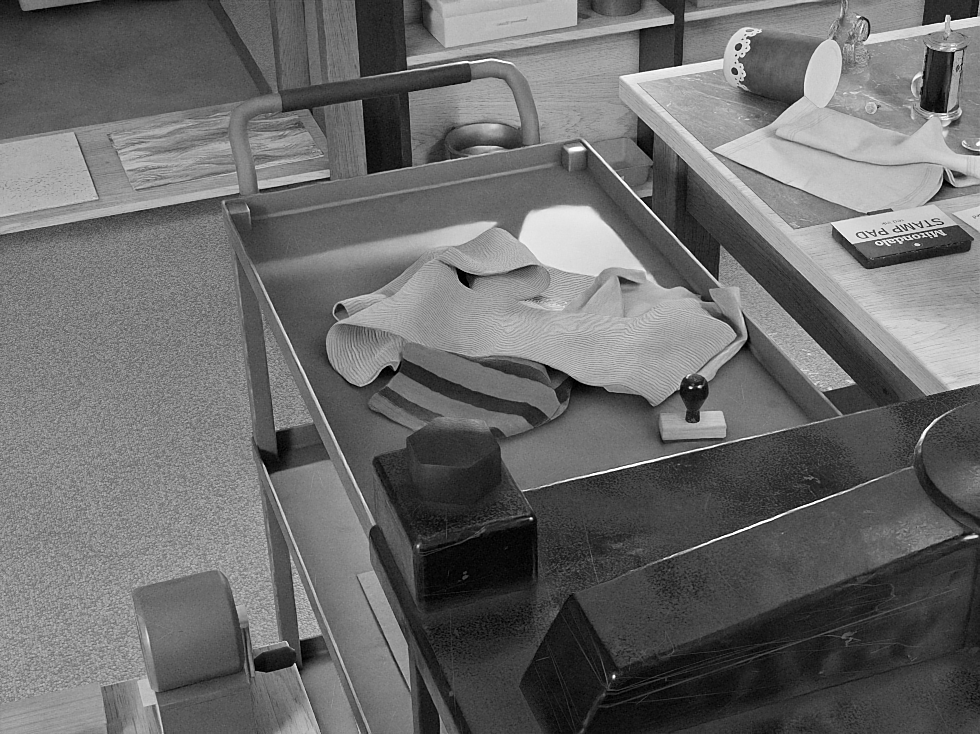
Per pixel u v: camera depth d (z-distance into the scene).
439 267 1.741
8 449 2.991
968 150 1.917
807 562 0.883
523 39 3.269
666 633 0.859
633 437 1.564
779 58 1.989
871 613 0.882
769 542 0.901
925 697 0.899
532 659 0.911
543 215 1.940
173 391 3.135
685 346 1.635
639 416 1.592
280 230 1.926
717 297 1.710
